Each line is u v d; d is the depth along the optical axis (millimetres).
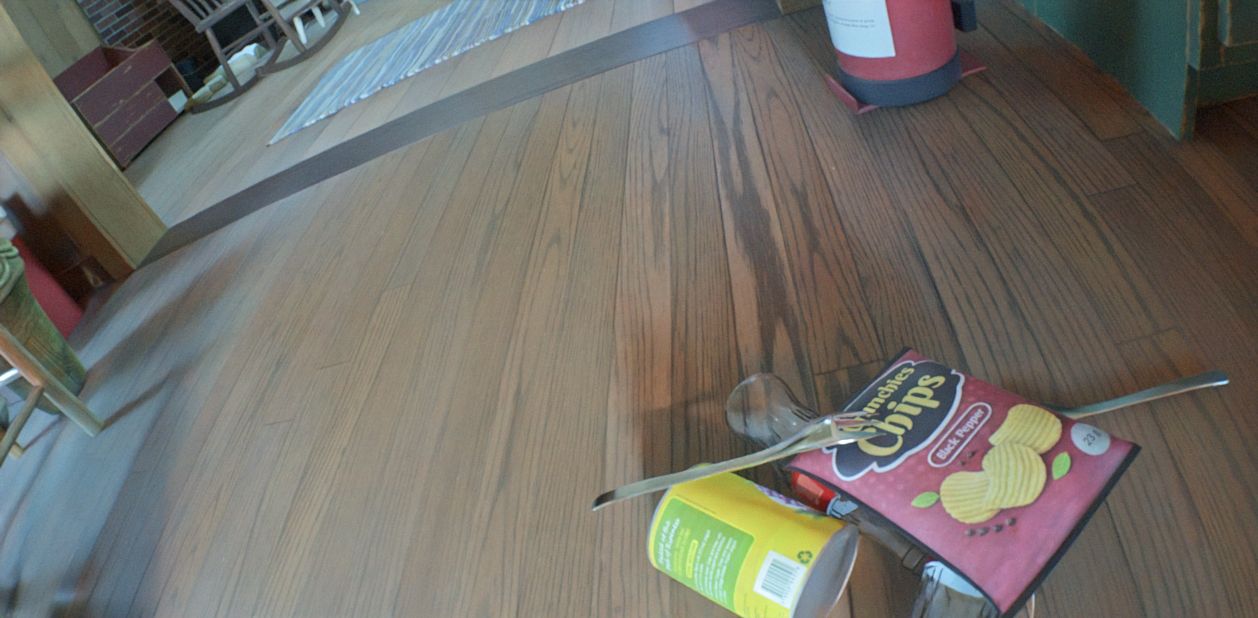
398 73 1684
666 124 880
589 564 453
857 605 360
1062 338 423
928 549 292
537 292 714
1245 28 366
